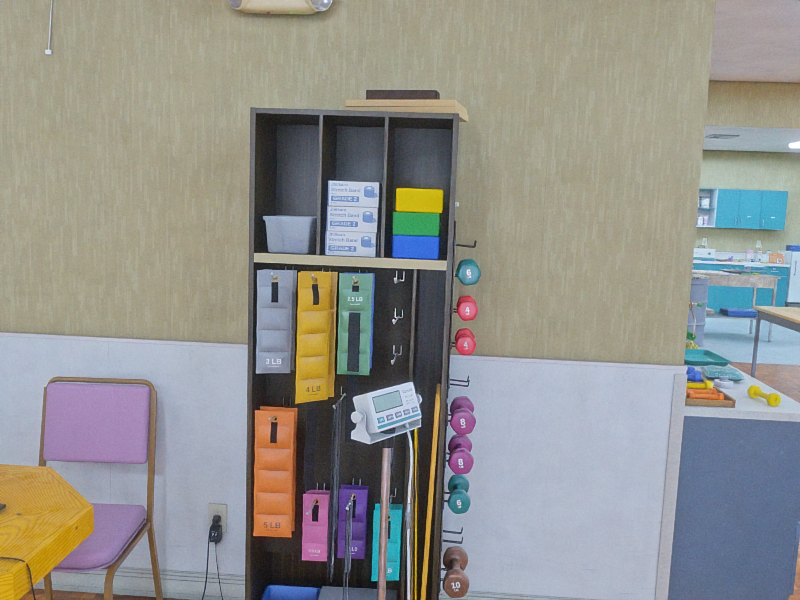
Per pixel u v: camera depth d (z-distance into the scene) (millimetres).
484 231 2646
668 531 2728
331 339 2428
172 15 2622
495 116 2593
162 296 2755
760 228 11811
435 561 2457
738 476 2839
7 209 2752
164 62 2645
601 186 2599
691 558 2892
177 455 2822
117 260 2749
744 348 9021
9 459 2870
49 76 2679
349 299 2337
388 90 2422
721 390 2975
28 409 2839
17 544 1685
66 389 2659
